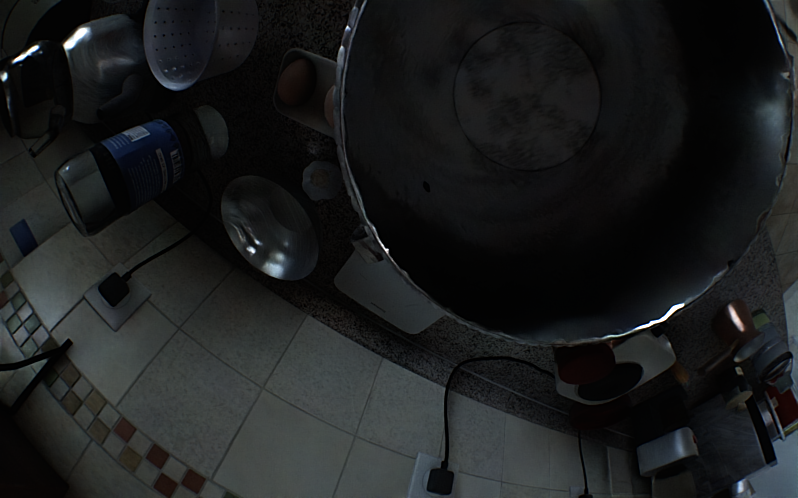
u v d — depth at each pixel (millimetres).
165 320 314
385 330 502
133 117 386
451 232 192
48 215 252
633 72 165
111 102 200
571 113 251
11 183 207
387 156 152
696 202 124
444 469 344
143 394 233
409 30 124
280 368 370
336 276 436
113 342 245
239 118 344
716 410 389
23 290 173
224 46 232
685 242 127
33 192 242
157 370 265
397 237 149
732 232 94
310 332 438
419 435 398
